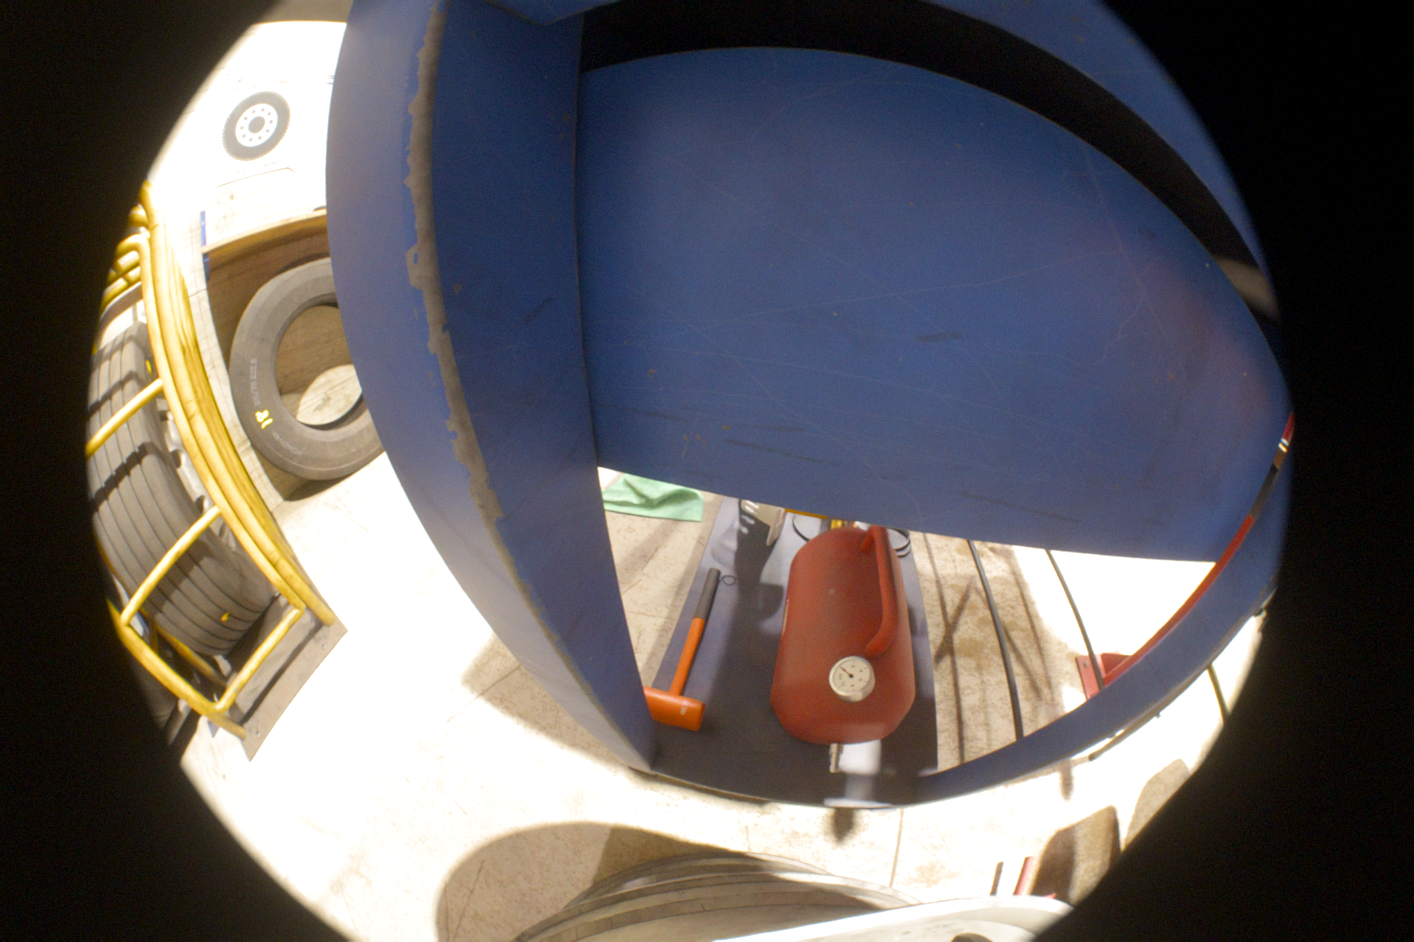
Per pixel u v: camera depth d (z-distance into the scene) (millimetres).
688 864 287
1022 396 68
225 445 414
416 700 487
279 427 726
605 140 68
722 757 393
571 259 78
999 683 516
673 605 812
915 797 278
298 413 960
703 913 123
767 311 82
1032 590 730
